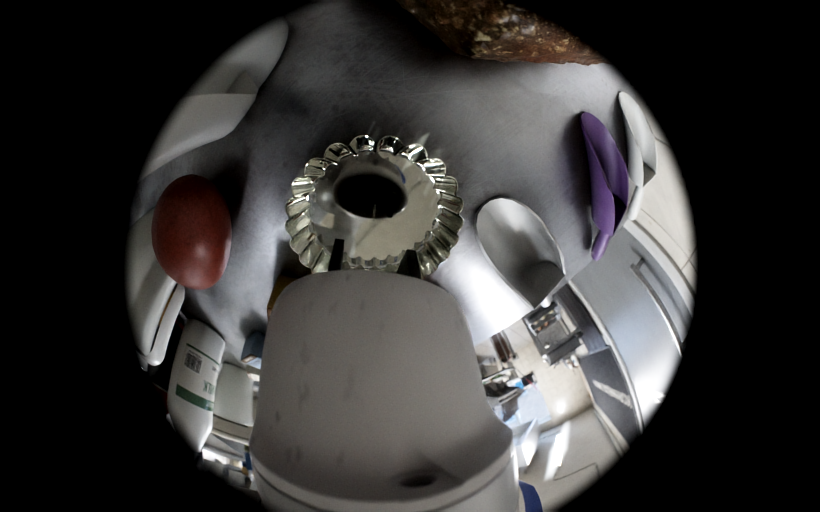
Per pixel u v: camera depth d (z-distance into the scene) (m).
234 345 0.198
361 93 0.060
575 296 1.044
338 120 0.068
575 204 0.126
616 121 0.055
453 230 0.106
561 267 0.137
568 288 1.137
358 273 0.050
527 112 0.071
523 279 0.175
